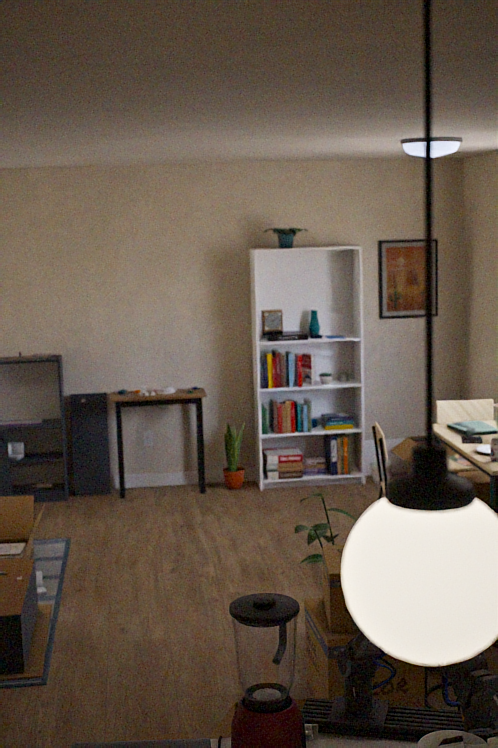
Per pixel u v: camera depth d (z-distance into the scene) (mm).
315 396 8177
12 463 7707
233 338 8057
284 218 7969
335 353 8146
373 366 8224
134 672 4857
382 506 1071
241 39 2146
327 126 4562
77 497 7890
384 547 1028
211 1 1743
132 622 5452
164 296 7946
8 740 4254
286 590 5845
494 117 4323
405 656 1050
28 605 5163
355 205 8020
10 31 1966
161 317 7967
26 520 6630
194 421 8116
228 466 8026
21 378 7887
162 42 2153
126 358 7980
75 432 7934
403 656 1053
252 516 7272
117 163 7418
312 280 8039
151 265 7900
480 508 1058
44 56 2292
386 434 8319
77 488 7924
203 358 8052
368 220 8049
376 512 1068
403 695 4266
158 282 7925
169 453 8129
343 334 8110
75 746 2259
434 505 1031
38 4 1722
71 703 4564
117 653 5072
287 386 7918
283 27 2017
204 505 7578
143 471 8125
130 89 2964
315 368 8144
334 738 2369
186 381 8062
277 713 2180
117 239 7841
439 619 1002
